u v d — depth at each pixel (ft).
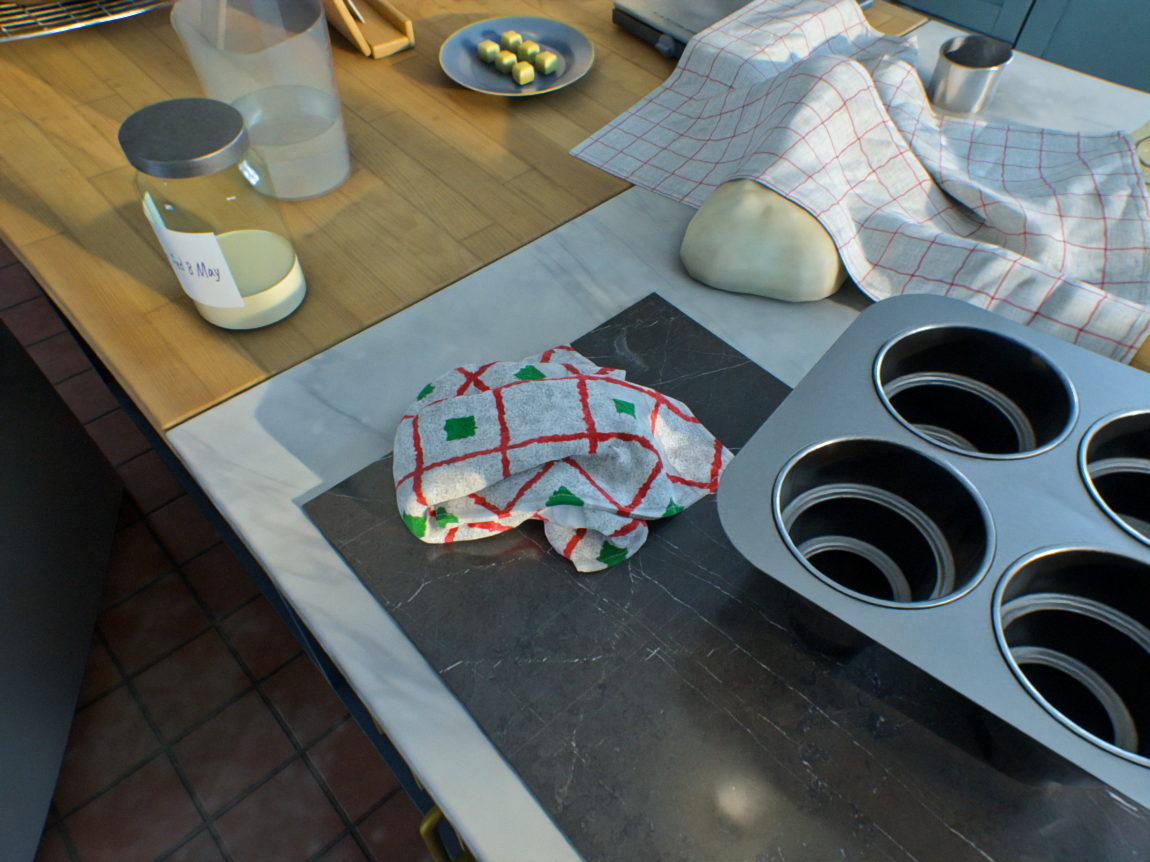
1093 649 1.512
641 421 1.925
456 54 3.133
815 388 1.625
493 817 1.511
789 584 1.357
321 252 2.502
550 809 1.510
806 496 1.620
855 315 2.324
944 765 1.561
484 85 3.010
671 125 2.918
